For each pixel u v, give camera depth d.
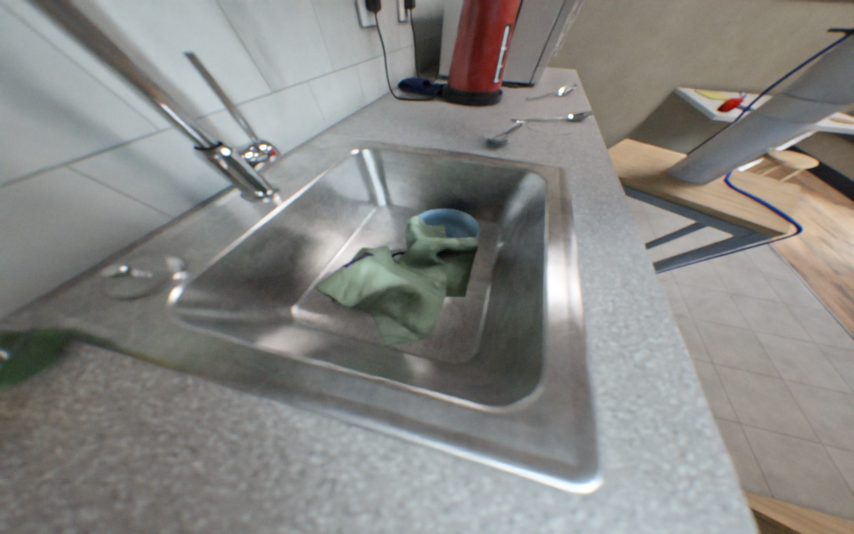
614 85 1.432
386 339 0.322
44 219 0.177
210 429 0.136
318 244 0.363
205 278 0.216
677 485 0.127
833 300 1.179
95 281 0.197
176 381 0.152
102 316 0.178
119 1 0.174
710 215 0.406
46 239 0.181
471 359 0.306
